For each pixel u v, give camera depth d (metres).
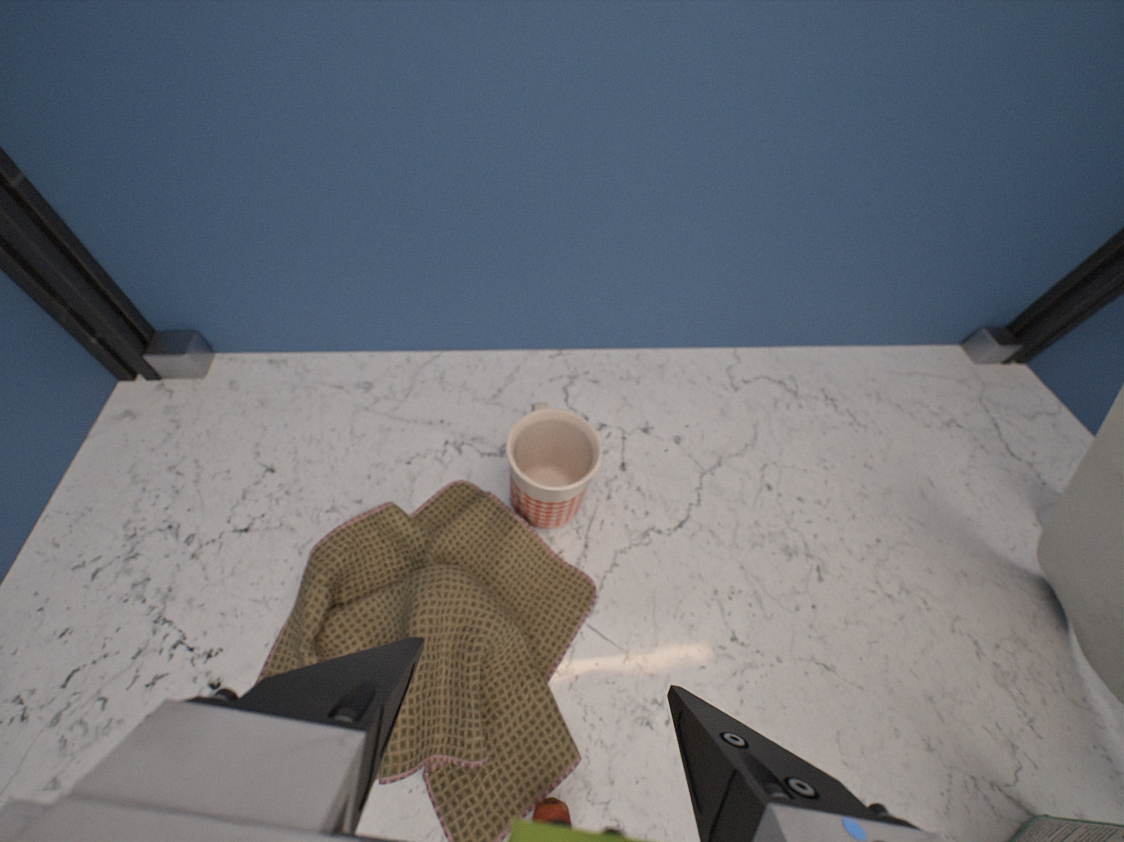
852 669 0.375
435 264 0.440
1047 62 0.356
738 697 0.354
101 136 0.325
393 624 0.343
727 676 0.362
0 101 0.304
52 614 0.341
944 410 0.561
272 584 0.368
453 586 0.334
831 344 0.607
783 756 0.130
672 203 0.416
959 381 0.595
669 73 0.333
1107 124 0.403
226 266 0.417
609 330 0.539
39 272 0.371
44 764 0.293
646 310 0.520
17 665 0.321
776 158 0.393
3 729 0.301
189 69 0.301
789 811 0.102
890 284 0.530
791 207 0.433
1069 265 0.538
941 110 0.376
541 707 0.324
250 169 0.354
